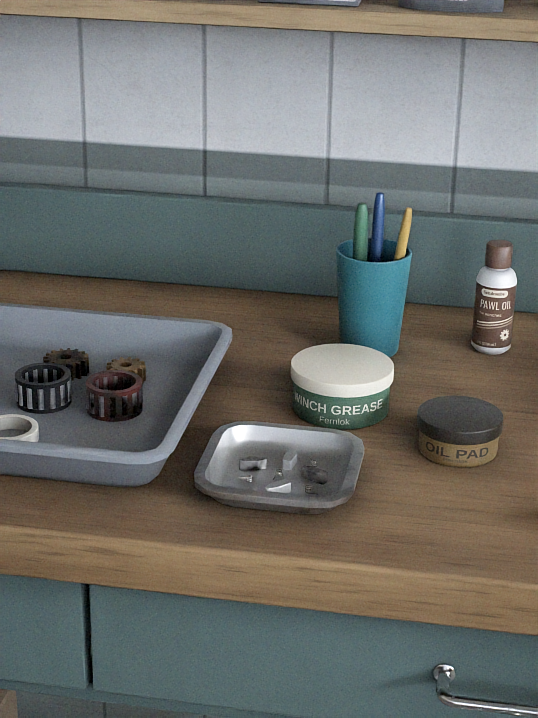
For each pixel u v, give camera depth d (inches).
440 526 43.72
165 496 45.12
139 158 61.33
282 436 47.82
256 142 60.12
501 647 43.41
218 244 61.21
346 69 58.21
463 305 60.35
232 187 61.11
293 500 43.35
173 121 60.40
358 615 43.86
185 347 54.51
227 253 61.30
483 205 59.47
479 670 43.88
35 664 46.85
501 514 44.46
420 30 49.48
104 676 46.54
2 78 60.98
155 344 54.69
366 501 45.06
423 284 60.29
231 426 47.80
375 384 49.22
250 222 60.55
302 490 45.31
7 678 47.29
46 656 46.63
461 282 59.95
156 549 42.55
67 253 62.64
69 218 61.96
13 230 62.66
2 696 64.61
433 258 59.75
